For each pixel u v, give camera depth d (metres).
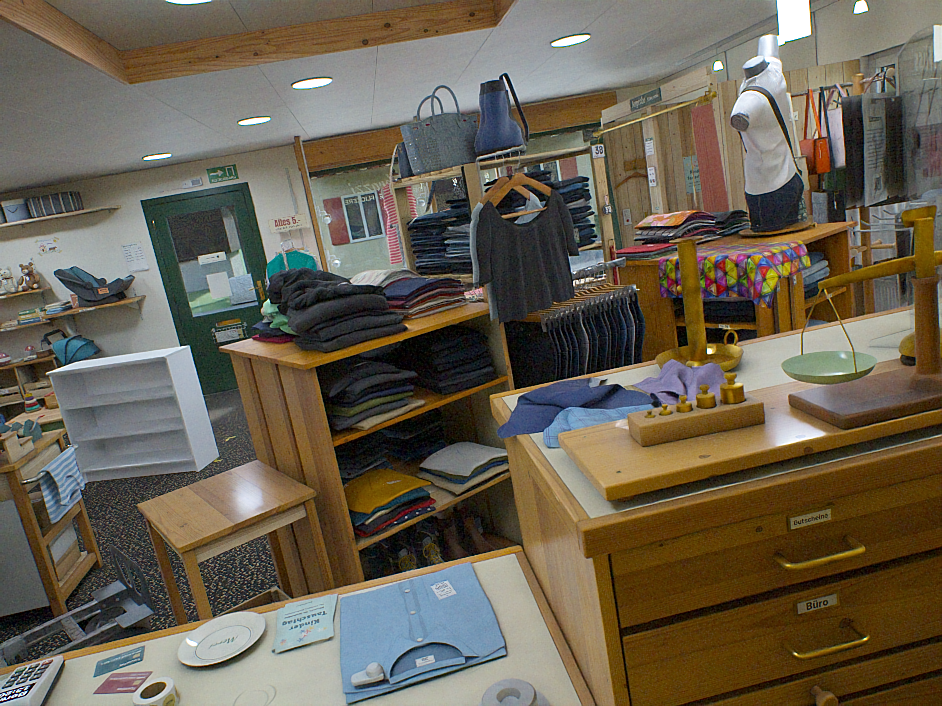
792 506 0.857
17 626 3.435
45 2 2.665
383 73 4.476
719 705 0.916
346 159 7.449
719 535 0.866
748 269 2.798
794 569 0.851
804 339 1.416
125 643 1.393
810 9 4.953
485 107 2.933
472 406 3.074
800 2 1.776
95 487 5.329
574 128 7.862
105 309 7.469
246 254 7.574
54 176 6.571
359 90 4.929
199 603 2.246
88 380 5.571
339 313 2.399
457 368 2.696
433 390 2.754
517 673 1.106
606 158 6.798
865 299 3.706
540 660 1.127
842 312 3.369
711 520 0.844
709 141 4.624
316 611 1.372
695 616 0.890
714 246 3.256
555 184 3.057
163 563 2.659
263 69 3.757
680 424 0.934
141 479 5.320
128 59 3.492
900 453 0.866
